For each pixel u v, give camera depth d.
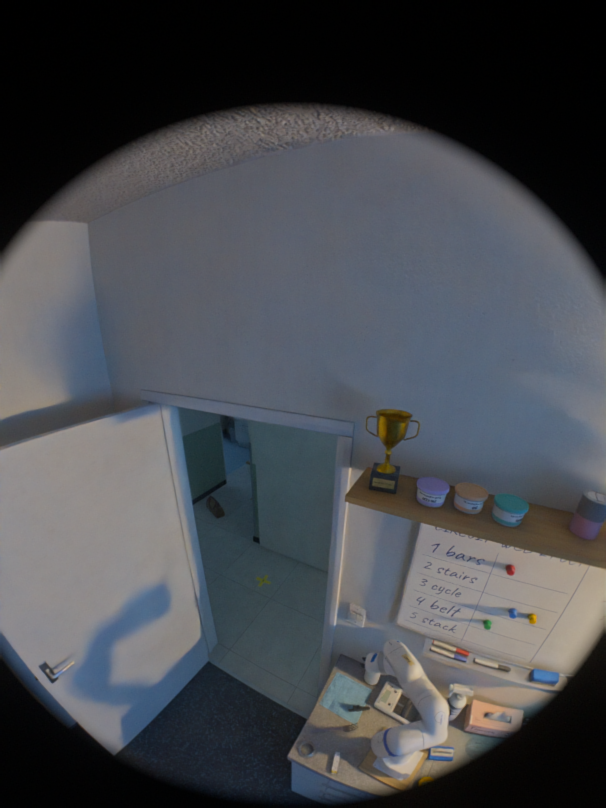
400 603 1.127
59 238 1.151
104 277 1.300
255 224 0.891
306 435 2.620
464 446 0.841
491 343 0.720
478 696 1.127
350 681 1.302
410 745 0.703
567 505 0.753
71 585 1.213
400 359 0.842
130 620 1.524
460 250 0.677
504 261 0.641
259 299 0.980
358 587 1.223
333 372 0.951
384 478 0.841
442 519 0.739
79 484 1.176
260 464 3.001
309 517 2.940
